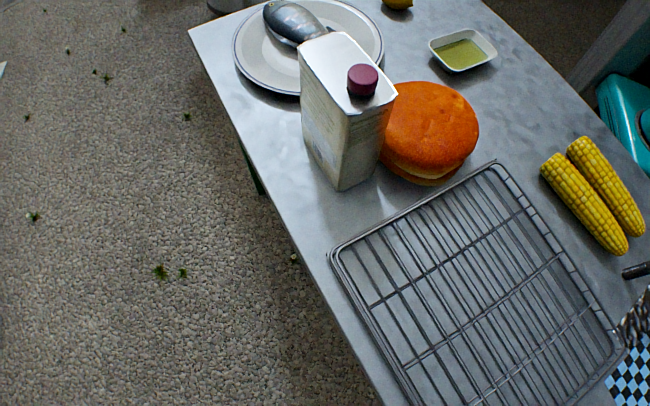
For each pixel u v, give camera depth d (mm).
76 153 1352
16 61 1618
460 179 463
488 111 545
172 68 1552
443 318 410
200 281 1147
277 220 1244
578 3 1935
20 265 1138
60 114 1443
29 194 1266
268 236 1219
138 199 1267
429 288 425
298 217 462
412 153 420
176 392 993
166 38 1645
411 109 445
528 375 378
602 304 413
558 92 573
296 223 458
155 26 1690
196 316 1097
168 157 1346
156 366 1024
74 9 1799
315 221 460
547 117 546
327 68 342
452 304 417
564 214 470
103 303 1099
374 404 997
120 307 1097
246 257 1186
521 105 554
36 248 1170
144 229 1218
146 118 1427
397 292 395
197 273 1158
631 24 554
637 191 491
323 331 1090
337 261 407
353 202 472
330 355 1059
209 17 1712
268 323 1096
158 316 1092
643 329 396
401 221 462
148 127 1407
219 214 1249
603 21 1872
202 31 614
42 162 1332
